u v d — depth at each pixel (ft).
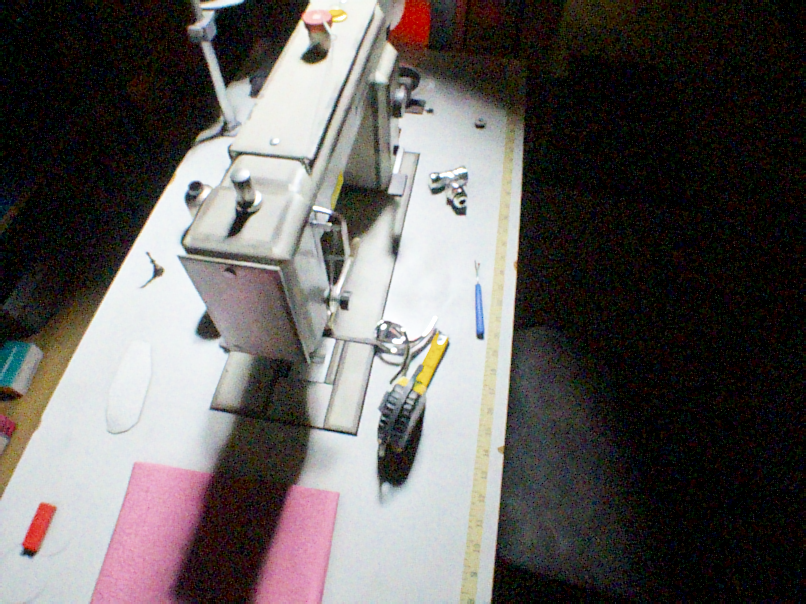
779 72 7.467
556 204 5.917
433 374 2.043
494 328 2.151
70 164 5.890
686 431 2.881
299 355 1.639
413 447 1.885
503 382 2.021
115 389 2.002
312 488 1.772
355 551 1.694
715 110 6.901
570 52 7.619
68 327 4.440
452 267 2.325
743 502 2.791
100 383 2.029
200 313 2.206
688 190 6.007
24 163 3.343
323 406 1.964
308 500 1.750
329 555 1.678
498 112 2.921
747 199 5.969
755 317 5.072
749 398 4.599
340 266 2.321
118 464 1.851
